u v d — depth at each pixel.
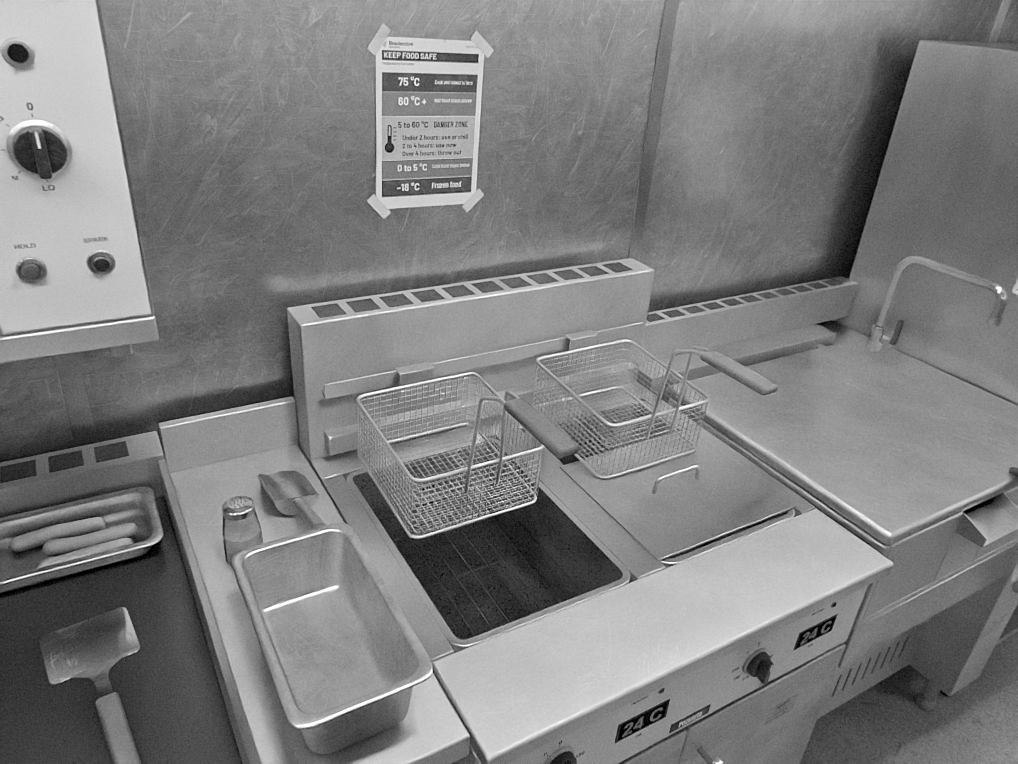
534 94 1.482
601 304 1.650
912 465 1.544
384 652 1.024
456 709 0.987
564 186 1.615
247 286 1.361
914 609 1.565
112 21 1.087
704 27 1.615
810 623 1.297
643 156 1.681
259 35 1.191
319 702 0.976
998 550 1.670
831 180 2.048
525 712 0.984
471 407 1.555
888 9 1.869
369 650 1.053
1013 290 1.805
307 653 1.044
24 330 0.795
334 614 1.109
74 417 1.306
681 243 1.866
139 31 1.109
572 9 1.443
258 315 1.396
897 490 1.461
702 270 1.948
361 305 1.401
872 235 2.095
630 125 1.632
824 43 1.811
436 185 1.458
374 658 1.041
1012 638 2.413
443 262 1.546
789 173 1.951
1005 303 1.758
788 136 1.889
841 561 1.289
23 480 1.203
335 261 1.425
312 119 1.289
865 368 1.936
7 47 0.681
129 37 1.106
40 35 0.693
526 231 1.616
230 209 1.286
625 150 1.655
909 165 1.966
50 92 0.715
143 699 0.964
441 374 1.487
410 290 1.483
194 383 1.393
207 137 1.218
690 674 1.154
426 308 1.427
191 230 1.270
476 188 1.509
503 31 1.392
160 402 1.377
